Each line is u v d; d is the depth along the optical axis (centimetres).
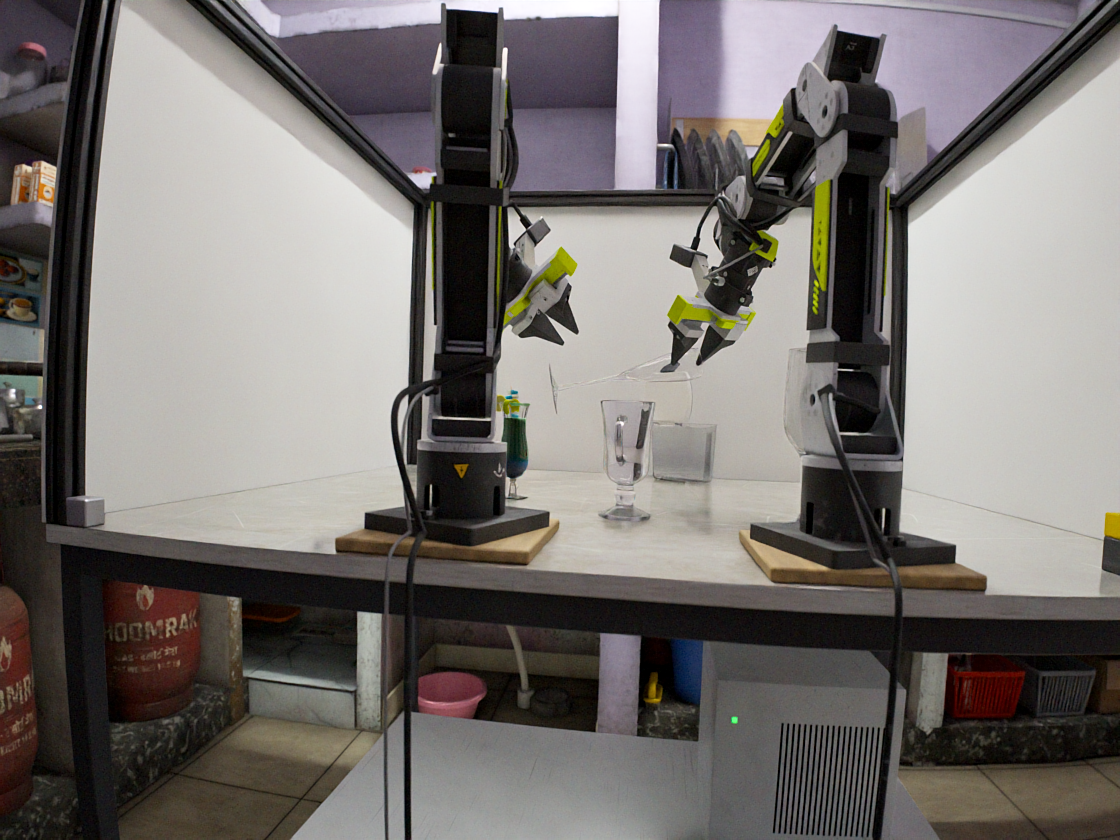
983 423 107.9
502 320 67.3
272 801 154.2
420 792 125.1
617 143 179.9
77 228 59.7
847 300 62.7
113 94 65.6
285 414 106.6
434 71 55.3
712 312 89.6
